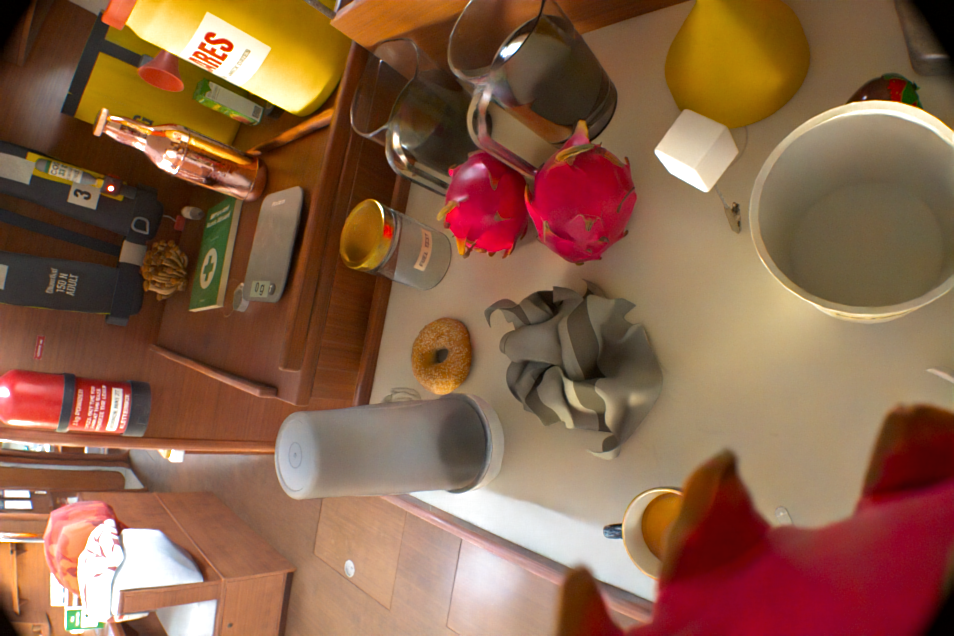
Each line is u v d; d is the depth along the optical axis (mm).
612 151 460
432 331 544
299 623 2078
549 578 404
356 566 1884
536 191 409
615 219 390
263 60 602
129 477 4270
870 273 302
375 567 1810
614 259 439
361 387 624
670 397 384
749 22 322
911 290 283
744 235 367
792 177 299
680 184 409
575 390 396
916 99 272
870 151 279
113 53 738
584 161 381
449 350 528
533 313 432
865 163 291
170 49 570
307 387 603
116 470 4329
